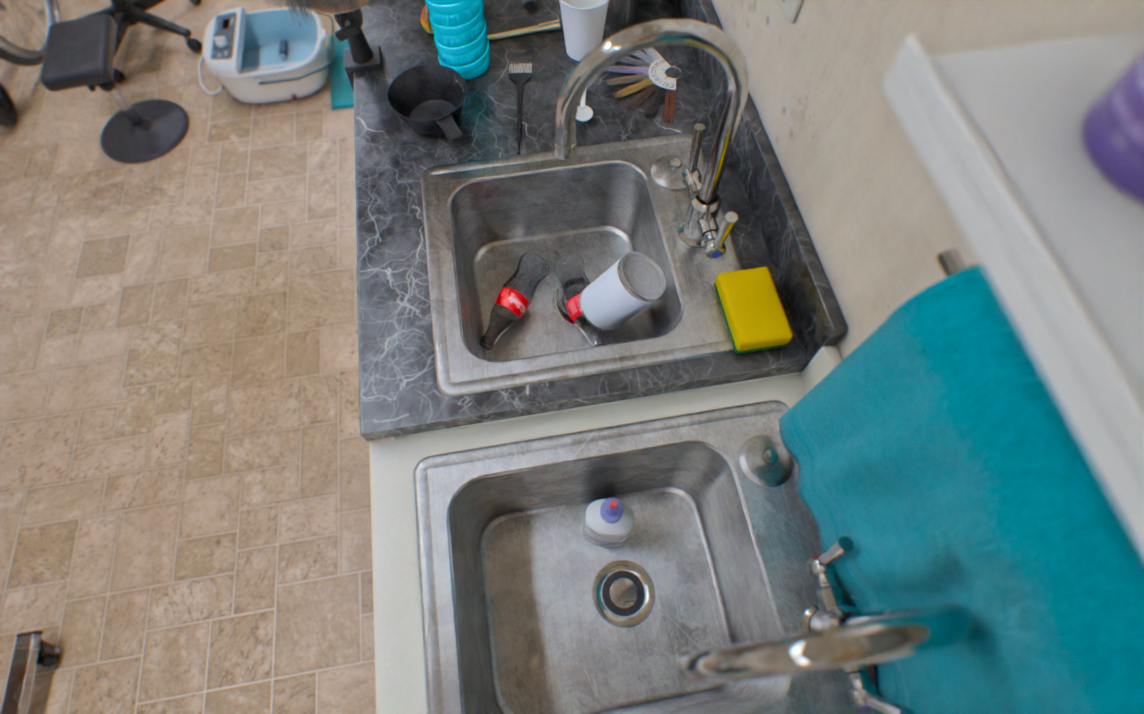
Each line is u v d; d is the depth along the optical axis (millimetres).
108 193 2109
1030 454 407
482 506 887
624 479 909
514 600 909
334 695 1439
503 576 923
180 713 1425
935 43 533
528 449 812
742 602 826
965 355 447
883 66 607
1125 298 270
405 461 809
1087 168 302
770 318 815
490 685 838
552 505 964
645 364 822
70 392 1783
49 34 1940
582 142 1001
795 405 739
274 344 1846
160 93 2321
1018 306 280
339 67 2360
